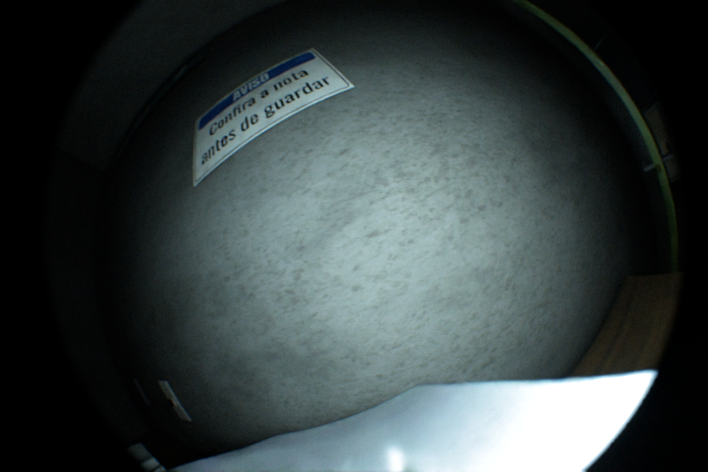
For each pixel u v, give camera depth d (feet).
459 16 0.965
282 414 0.505
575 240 0.536
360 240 0.613
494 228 0.586
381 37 0.841
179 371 0.547
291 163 0.683
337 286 0.593
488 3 1.258
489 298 0.546
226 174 0.708
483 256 0.574
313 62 0.801
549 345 0.467
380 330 0.559
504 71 0.741
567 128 0.642
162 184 0.771
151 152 0.890
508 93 0.699
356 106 0.713
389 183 0.640
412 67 0.752
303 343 0.565
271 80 0.801
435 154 0.649
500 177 0.617
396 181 0.639
